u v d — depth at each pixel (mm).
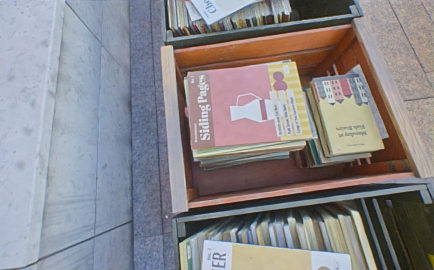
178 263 397
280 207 417
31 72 603
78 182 685
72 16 779
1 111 570
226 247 367
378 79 484
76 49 775
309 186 432
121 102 1109
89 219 714
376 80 490
